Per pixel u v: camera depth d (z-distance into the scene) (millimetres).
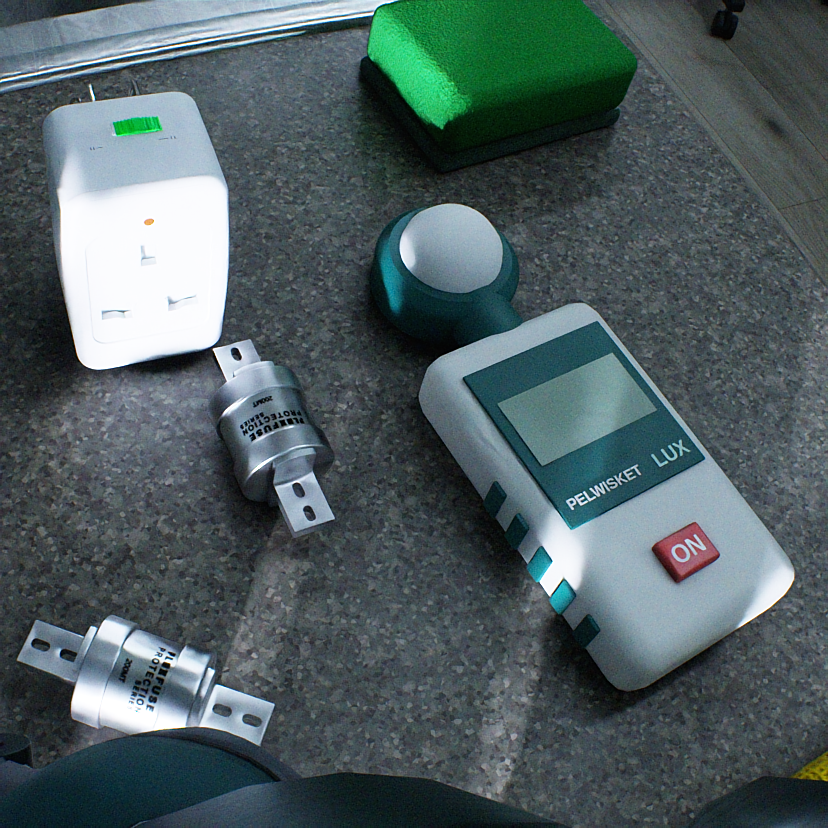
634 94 471
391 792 59
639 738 314
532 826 57
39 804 72
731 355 399
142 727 271
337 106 433
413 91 415
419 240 358
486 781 299
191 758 73
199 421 345
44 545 314
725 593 315
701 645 311
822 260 1787
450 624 323
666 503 328
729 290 417
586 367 348
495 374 341
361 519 337
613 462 331
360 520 336
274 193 402
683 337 399
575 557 314
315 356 366
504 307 361
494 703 312
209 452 340
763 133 1941
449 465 352
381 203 408
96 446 334
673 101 473
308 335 370
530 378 342
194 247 316
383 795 59
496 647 322
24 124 400
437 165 420
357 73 446
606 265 412
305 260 387
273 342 366
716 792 308
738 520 329
